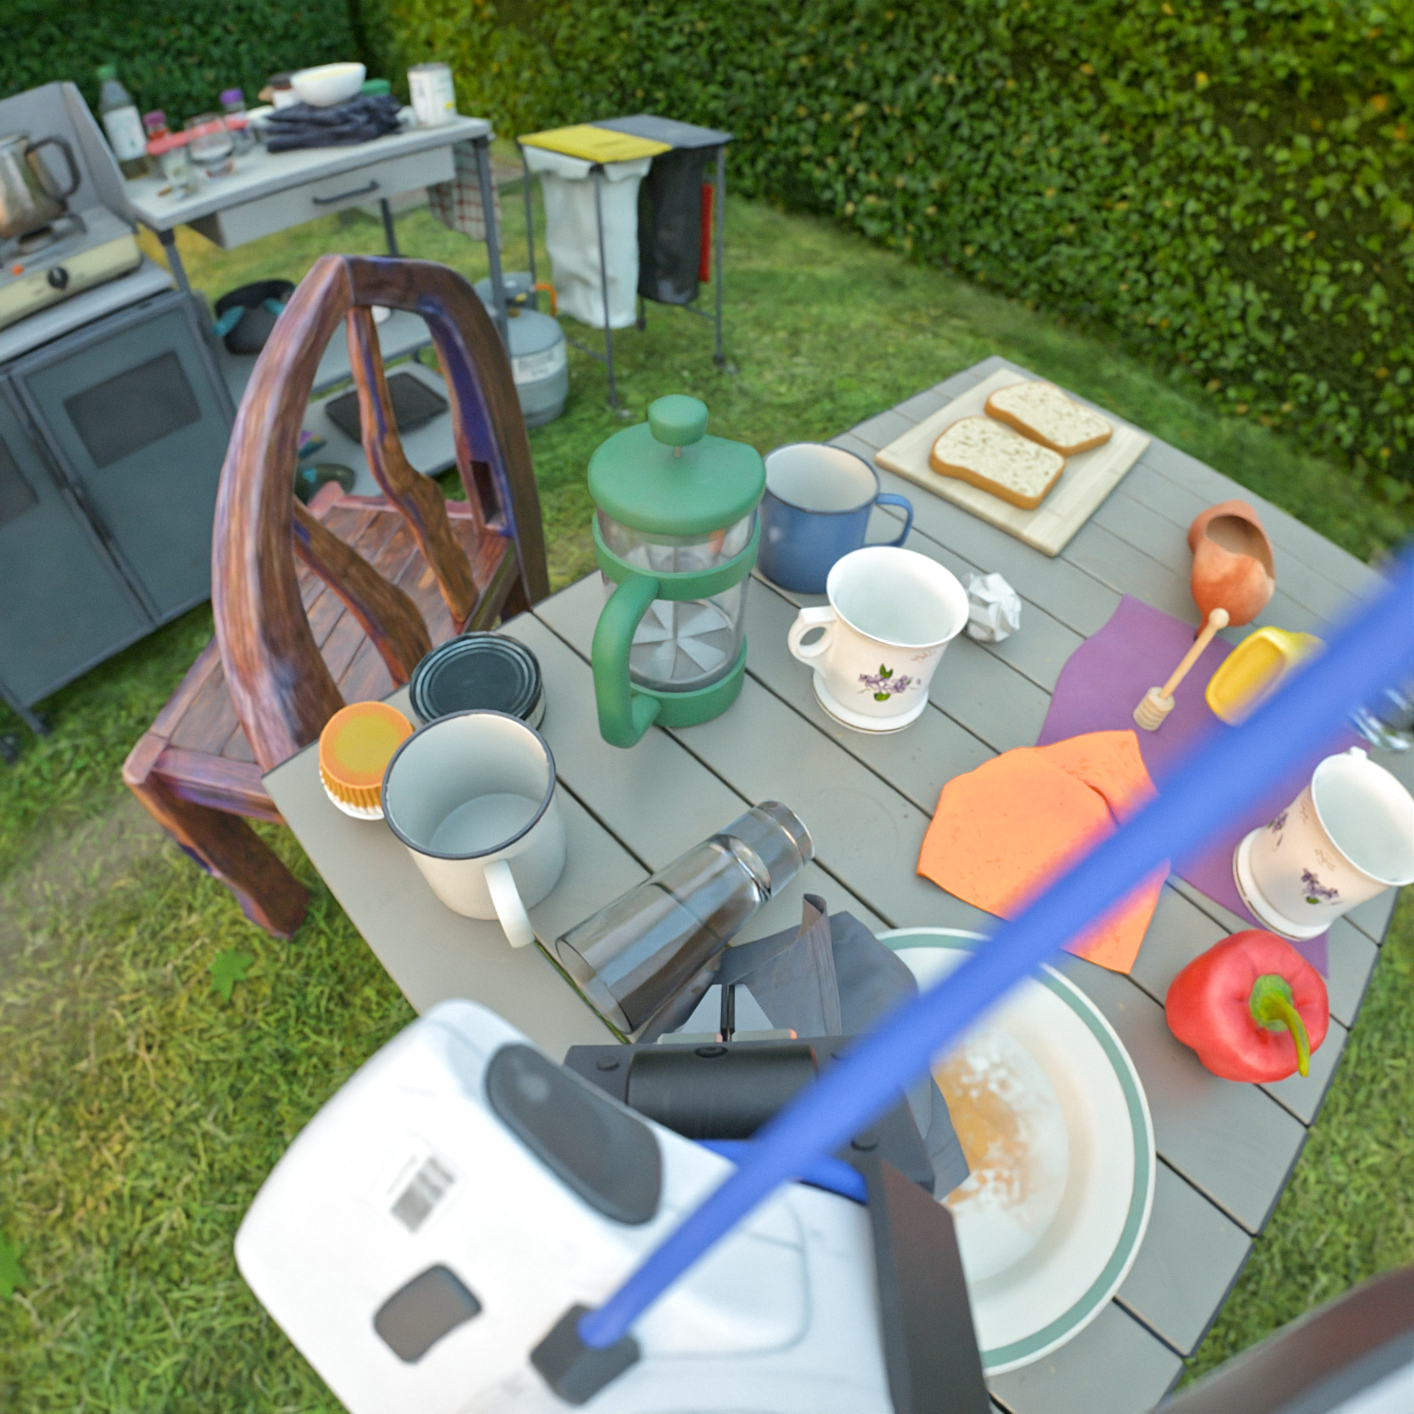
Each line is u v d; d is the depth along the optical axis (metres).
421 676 0.483
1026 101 2.038
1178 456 0.746
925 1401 0.078
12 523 1.041
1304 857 0.381
